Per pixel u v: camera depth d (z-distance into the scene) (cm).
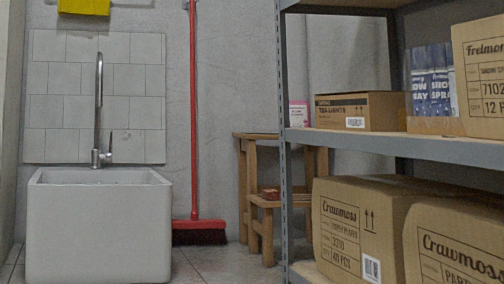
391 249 102.0
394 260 101.2
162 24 214.0
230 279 153.4
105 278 147.3
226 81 212.9
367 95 115.2
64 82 204.2
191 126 200.8
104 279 147.3
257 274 158.2
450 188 112.4
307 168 201.8
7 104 161.3
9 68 163.0
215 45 215.1
